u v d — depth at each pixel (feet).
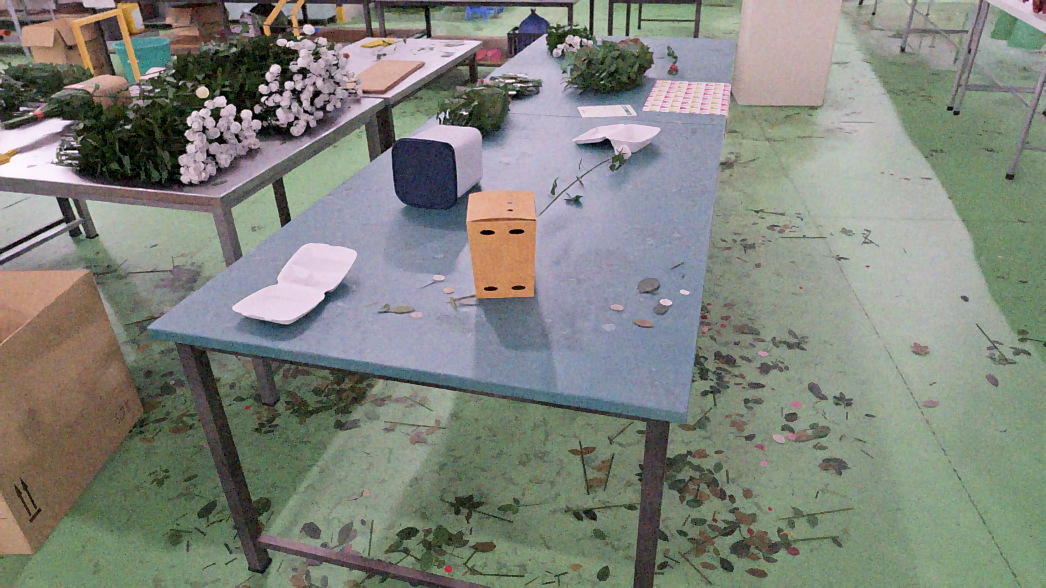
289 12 29.882
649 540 4.552
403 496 6.775
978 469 6.901
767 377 8.255
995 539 6.172
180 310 4.923
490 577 5.957
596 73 9.649
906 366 8.375
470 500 6.698
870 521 6.377
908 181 13.429
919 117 16.951
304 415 7.849
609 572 5.965
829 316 9.369
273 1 19.726
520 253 4.767
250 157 7.536
